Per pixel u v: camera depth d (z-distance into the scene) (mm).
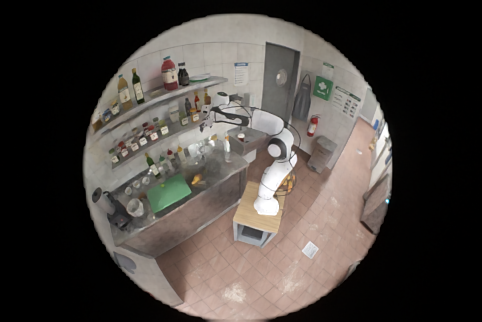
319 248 1504
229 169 1347
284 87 2141
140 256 1066
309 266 1342
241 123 702
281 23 1022
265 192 845
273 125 648
